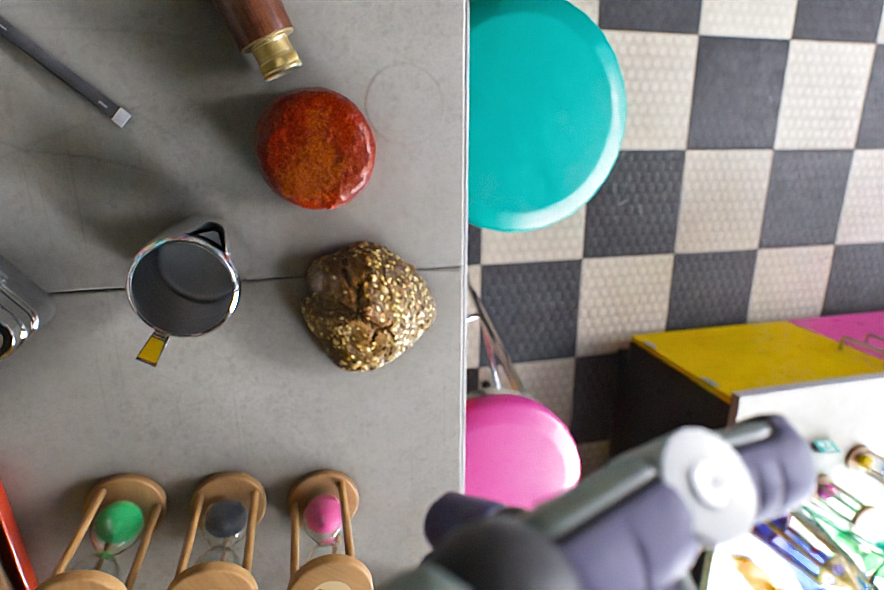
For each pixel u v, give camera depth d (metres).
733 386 1.310
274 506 0.554
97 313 0.463
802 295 1.830
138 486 0.503
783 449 0.092
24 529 0.500
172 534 0.536
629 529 0.074
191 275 0.472
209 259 0.472
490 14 0.720
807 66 1.593
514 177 0.788
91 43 0.409
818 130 1.664
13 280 0.423
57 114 0.417
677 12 1.455
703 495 0.081
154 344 0.394
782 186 1.689
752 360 1.455
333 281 0.477
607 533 0.073
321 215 0.485
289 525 0.564
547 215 0.822
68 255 0.446
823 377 1.357
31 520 0.499
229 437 0.522
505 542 0.069
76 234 0.443
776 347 1.541
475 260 1.517
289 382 0.521
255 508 0.508
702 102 1.546
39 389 0.469
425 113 0.482
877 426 1.358
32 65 0.404
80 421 0.485
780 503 0.089
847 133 1.692
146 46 0.418
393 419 0.558
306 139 0.407
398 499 0.586
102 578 0.397
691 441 0.085
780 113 1.616
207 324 0.422
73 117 0.420
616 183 1.553
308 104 0.401
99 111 0.423
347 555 0.447
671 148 1.563
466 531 0.073
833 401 1.297
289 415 0.530
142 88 0.425
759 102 1.589
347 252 0.486
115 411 0.490
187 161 0.447
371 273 0.475
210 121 0.443
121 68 0.418
